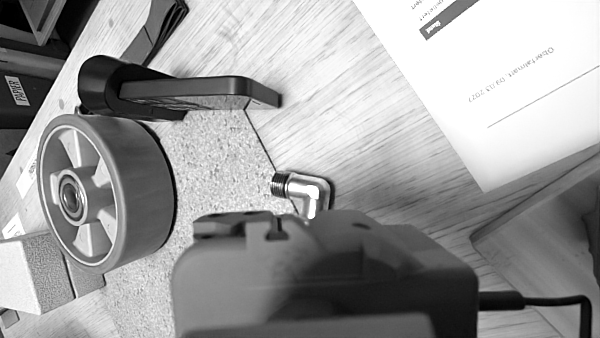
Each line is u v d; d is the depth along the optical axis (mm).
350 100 187
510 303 76
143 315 338
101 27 299
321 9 187
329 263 54
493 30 146
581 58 132
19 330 570
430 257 61
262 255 54
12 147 1474
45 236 322
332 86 191
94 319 407
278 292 55
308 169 209
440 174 168
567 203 130
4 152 1437
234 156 236
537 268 139
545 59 138
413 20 162
